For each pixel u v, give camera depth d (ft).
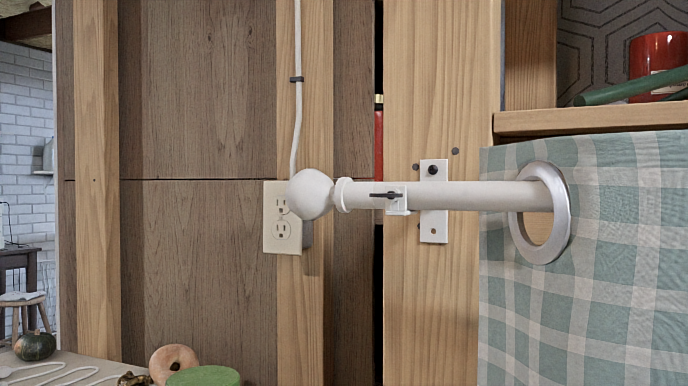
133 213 3.655
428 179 1.358
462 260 1.333
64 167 3.969
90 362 3.387
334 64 2.939
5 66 12.825
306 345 2.801
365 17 2.850
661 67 2.521
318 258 2.757
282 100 2.833
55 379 3.091
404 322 1.406
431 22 1.355
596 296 0.903
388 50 1.408
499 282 1.151
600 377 0.901
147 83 3.568
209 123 3.340
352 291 2.922
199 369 1.720
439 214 1.348
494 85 1.320
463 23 1.319
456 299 1.342
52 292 13.983
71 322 3.967
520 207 1.015
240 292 3.263
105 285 3.475
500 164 1.145
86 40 3.500
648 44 2.552
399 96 1.398
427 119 1.365
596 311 0.903
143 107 3.590
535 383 1.013
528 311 1.038
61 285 4.014
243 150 3.228
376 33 3.444
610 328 0.889
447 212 1.345
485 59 1.297
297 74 2.750
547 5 3.089
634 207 0.860
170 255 3.512
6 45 12.842
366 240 2.877
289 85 2.811
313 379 2.787
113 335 3.531
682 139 0.822
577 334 0.927
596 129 1.220
